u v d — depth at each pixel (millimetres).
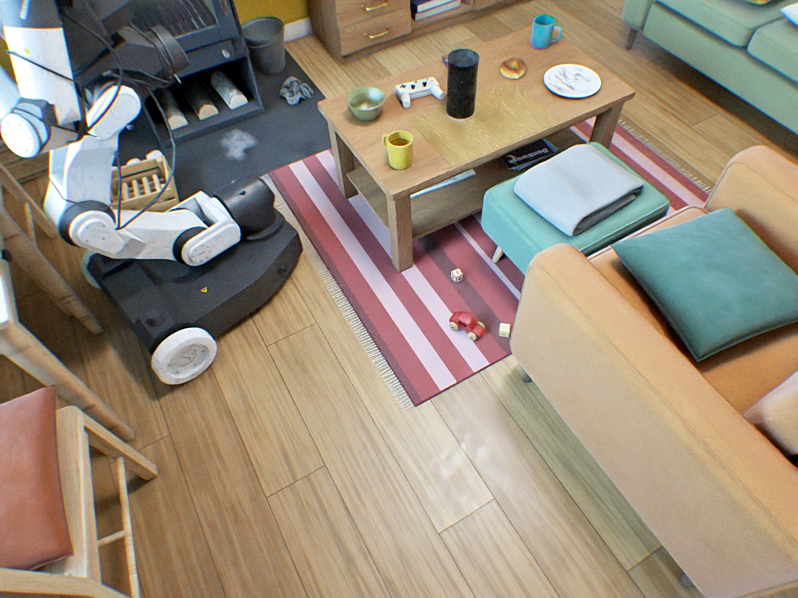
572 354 1305
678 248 1380
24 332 1233
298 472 1629
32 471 1090
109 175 1439
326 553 1498
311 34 3019
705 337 1266
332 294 1999
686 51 2497
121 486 1410
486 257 2069
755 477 994
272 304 1981
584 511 1541
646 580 1436
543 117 1867
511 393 1755
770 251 1389
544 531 1514
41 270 1632
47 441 1150
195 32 2172
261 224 1905
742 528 1023
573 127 2490
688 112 2539
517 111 1889
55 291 1712
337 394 1770
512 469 1615
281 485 1608
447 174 1739
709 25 2316
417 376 1792
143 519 1563
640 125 2494
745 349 1340
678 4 2399
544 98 1929
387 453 1654
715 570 1165
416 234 1967
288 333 1909
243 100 2587
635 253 1414
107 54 1248
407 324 1909
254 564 1487
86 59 1206
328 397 1765
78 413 1264
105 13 1164
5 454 1099
